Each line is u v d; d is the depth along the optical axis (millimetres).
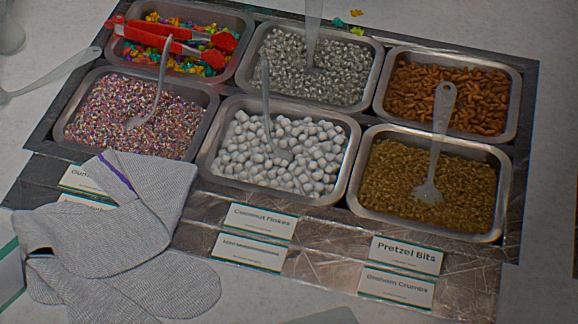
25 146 1273
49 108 1329
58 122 1311
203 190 1221
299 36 1464
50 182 1227
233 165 1288
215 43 1430
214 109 1336
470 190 1248
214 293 1100
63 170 1243
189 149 1277
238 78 1385
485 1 1533
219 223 1181
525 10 1517
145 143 1297
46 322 1072
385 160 1291
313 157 1276
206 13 1507
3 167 1247
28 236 1123
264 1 1523
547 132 1312
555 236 1175
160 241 1150
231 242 1157
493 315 1086
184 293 1100
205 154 1271
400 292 1106
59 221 1165
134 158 1238
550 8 1522
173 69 1445
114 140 1295
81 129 1307
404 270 1131
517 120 1329
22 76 1380
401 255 1146
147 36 1421
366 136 1301
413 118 1353
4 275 1060
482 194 1235
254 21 1495
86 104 1357
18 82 1370
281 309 1090
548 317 1086
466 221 1192
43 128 1299
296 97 1357
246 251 1147
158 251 1135
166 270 1123
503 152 1282
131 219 1178
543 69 1411
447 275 1127
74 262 1109
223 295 1103
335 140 1291
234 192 1219
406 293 1105
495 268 1136
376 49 1440
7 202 1201
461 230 1190
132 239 1151
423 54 1436
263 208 1198
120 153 1241
